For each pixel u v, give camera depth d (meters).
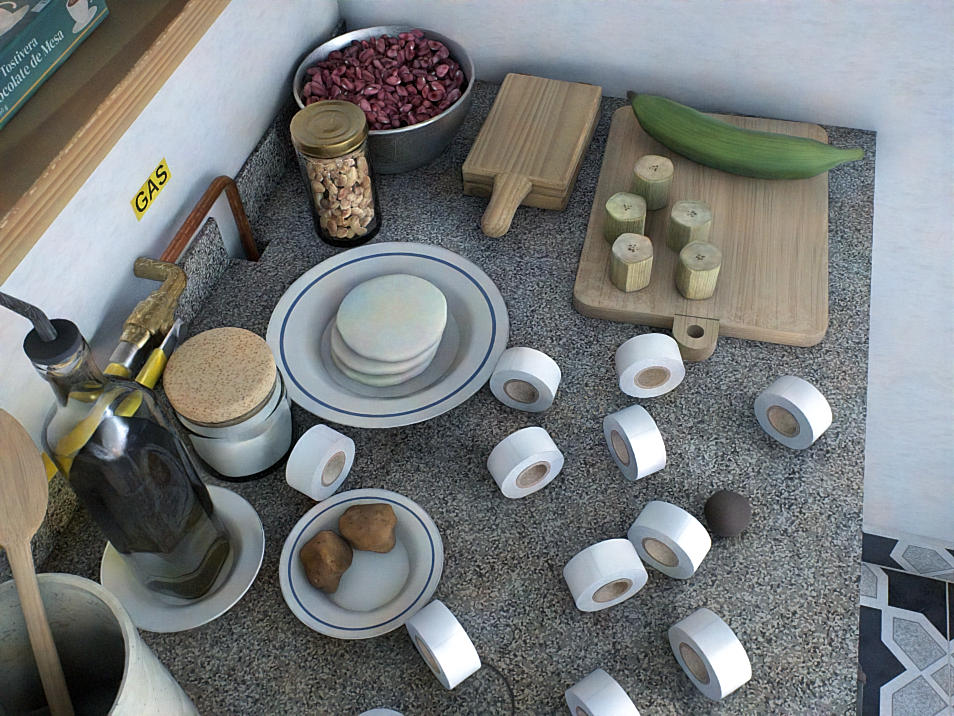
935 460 1.437
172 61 0.543
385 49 1.034
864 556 1.675
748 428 0.802
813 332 0.842
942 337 1.245
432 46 1.032
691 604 0.706
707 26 1.002
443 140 0.985
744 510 0.723
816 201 0.948
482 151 0.984
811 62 1.001
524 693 0.669
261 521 0.766
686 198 0.959
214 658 0.695
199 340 0.757
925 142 1.036
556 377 0.799
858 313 0.877
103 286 0.769
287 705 0.671
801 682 0.666
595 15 1.028
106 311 0.780
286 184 1.027
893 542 1.618
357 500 0.755
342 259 0.918
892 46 0.964
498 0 1.046
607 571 0.667
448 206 0.994
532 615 0.706
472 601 0.715
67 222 0.712
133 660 0.530
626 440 0.744
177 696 0.610
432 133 0.963
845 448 0.786
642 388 0.816
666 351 0.790
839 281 0.903
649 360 0.787
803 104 1.041
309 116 0.890
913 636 1.601
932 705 1.529
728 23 0.993
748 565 0.724
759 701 0.659
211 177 0.902
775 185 0.966
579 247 0.947
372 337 0.831
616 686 0.616
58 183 0.468
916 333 1.252
